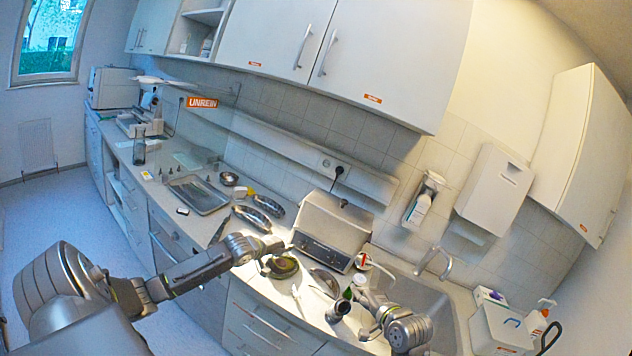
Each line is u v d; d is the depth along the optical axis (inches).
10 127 22.85
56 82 41.28
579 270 14.86
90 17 41.07
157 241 30.83
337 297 24.01
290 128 43.17
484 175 25.25
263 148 46.89
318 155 39.35
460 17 16.24
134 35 45.98
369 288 17.05
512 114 24.53
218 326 32.94
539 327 13.19
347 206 31.75
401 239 37.78
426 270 36.13
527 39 18.75
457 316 24.59
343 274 30.01
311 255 30.72
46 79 36.25
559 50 14.74
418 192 33.12
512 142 25.49
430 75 19.97
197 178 39.74
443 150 31.70
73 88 50.49
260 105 45.10
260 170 48.41
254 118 43.92
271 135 42.73
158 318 36.71
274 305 22.03
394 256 38.37
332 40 22.29
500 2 19.19
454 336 20.72
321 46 24.57
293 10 24.81
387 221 38.40
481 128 28.06
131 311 7.77
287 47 26.46
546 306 20.81
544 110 20.57
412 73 20.83
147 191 30.60
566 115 14.29
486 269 30.38
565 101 14.38
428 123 21.30
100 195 61.65
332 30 23.46
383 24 20.70
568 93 13.38
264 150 46.88
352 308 24.04
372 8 20.64
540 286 23.16
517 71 22.02
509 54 21.96
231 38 29.98
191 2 36.31
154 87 57.83
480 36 23.93
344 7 22.01
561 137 15.56
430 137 32.31
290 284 25.31
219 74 48.52
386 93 22.67
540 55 18.10
